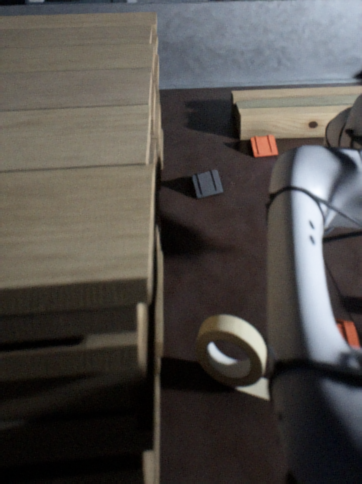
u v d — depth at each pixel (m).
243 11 1.412
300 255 0.338
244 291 0.671
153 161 0.488
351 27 1.456
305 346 0.282
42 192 0.351
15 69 0.631
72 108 0.501
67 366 0.284
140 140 0.428
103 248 0.291
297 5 1.420
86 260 0.282
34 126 0.460
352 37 1.467
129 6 1.379
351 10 1.439
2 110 0.499
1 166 0.388
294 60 1.476
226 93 1.399
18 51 0.715
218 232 0.792
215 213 0.842
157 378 0.463
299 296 0.310
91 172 0.376
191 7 1.395
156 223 0.625
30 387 0.294
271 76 1.487
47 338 0.276
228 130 1.160
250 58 1.462
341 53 1.481
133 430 0.308
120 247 0.292
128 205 0.333
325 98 1.191
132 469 0.318
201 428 0.497
